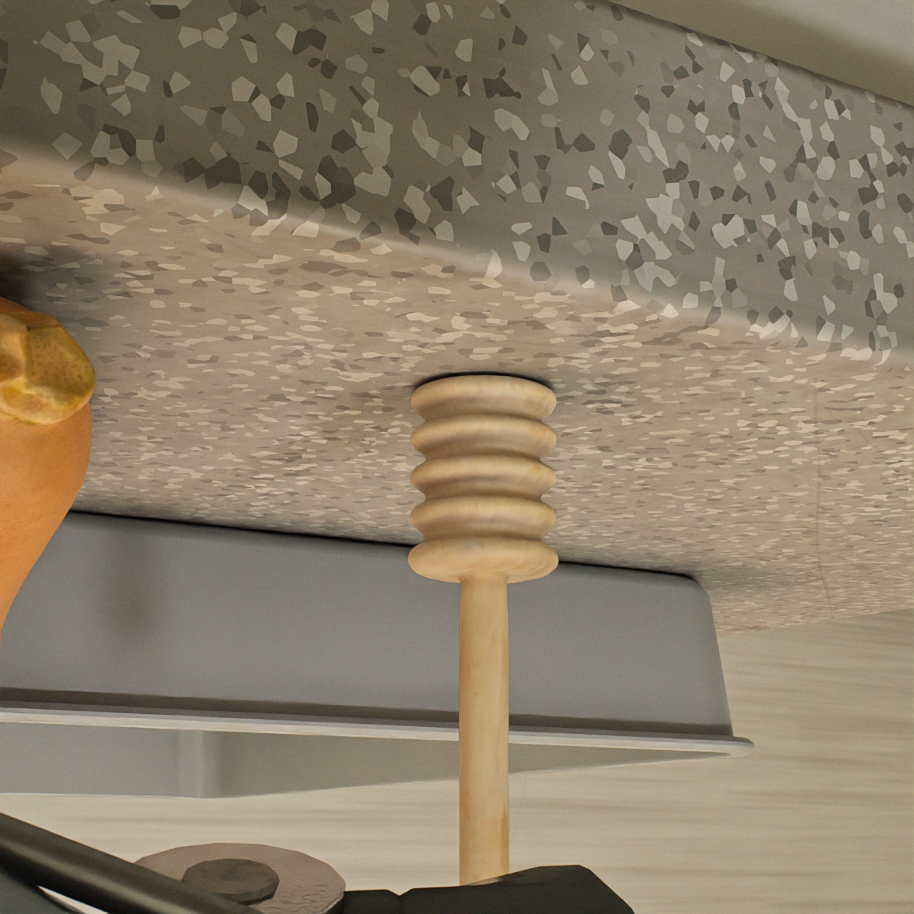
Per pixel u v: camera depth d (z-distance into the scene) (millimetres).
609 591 385
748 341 224
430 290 205
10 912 59
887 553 375
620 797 821
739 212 223
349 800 740
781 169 229
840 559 383
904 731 937
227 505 327
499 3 207
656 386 246
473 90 202
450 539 233
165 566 334
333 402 254
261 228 185
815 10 302
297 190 186
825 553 376
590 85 213
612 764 441
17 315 191
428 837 758
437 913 119
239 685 334
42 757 630
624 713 378
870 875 902
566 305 210
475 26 204
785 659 899
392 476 302
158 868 121
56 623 320
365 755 555
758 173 227
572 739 364
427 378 242
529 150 205
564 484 308
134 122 176
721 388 246
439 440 239
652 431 271
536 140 206
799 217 229
